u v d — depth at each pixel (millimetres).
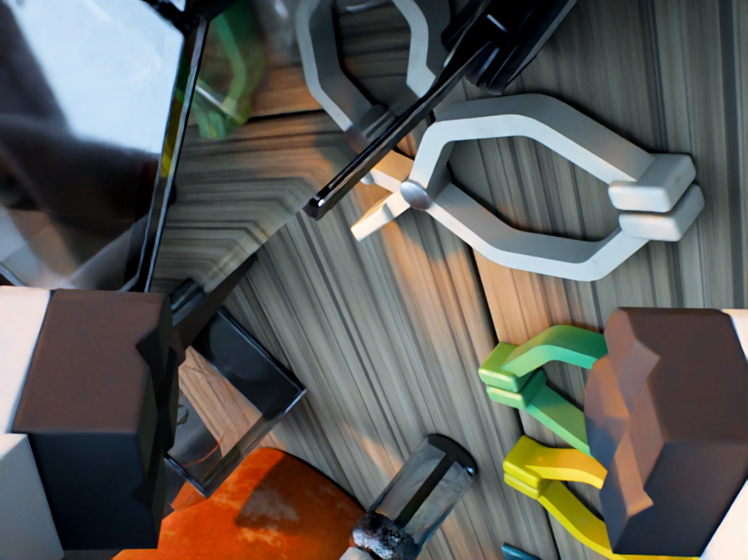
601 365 96
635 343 85
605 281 298
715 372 83
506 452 418
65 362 78
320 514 570
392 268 373
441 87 201
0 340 79
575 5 235
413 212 338
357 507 582
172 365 93
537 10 203
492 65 220
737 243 254
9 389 76
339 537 568
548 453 382
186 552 546
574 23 239
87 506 81
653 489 82
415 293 375
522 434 403
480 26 210
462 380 399
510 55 215
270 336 496
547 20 203
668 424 79
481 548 512
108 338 81
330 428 531
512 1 213
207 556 543
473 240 303
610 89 246
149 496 82
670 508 84
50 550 83
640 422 83
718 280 268
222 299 426
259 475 589
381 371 441
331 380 484
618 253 265
